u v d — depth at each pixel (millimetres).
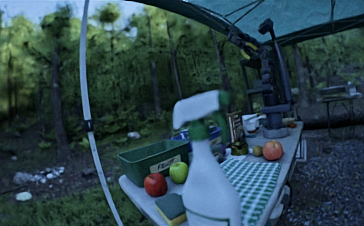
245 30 2024
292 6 1523
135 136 6056
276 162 455
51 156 3695
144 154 683
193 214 205
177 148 586
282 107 688
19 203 999
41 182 1929
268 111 754
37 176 2266
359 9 815
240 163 521
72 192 1667
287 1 1490
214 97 177
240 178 413
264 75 781
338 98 1601
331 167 1099
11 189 1266
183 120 214
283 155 490
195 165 203
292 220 735
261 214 239
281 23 1927
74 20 10267
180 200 322
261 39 2455
